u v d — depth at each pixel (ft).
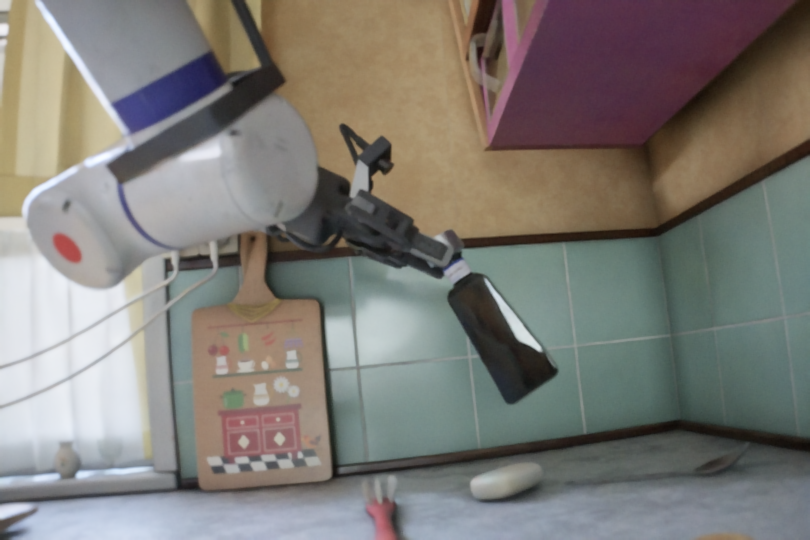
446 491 1.939
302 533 1.500
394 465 2.462
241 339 2.325
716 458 1.966
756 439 2.113
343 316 2.531
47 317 2.346
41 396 2.268
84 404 2.345
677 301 2.764
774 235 1.982
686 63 1.880
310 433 2.305
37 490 2.073
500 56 2.491
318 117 2.636
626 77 1.956
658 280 2.888
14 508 1.611
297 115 1.370
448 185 2.736
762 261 2.067
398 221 1.821
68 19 0.995
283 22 2.651
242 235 2.420
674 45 1.752
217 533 1.522
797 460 1.736
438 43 2.816
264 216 1.268
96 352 2.411
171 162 1.199
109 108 1.137
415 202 2.691
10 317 2.305
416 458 2.489
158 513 1.798
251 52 2.345
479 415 2.610
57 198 1.246
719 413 2.449
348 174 2.637
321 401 2.343
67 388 2.302
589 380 2.744
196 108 1.176
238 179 1.181
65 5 0.977
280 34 2.641
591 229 2.868
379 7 2.771
